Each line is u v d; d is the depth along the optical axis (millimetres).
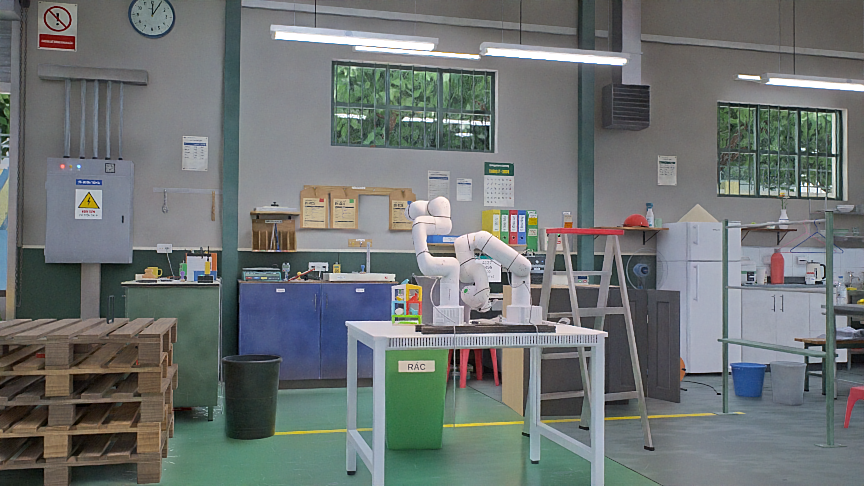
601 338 3465
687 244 7480
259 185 7095
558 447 4542
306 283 7144
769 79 7043
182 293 5164
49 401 3671
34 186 6637
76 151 6723
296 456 4283
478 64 7631
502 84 7688
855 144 8692
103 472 3932
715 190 8247
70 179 6505
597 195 7913
